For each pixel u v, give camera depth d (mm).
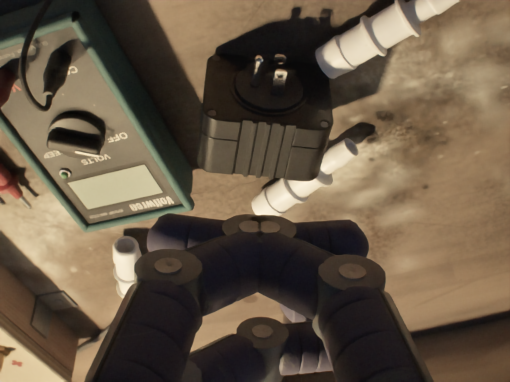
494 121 449
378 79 426
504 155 472
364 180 492
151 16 395
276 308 612
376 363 180
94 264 569
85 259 564
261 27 400
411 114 446
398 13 370
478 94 433
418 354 187
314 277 220
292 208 514
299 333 262
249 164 399
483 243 544
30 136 419
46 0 351
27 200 501
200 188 500
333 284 212
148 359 179
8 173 480
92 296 604
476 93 433
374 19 378
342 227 245
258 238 236
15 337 561
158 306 197
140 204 463
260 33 403
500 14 389
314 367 261
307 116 385
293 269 224
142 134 412
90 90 392
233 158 395
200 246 230
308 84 403
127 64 405
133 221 470
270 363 256
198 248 229
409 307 611
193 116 450
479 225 527
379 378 175
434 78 425
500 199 505
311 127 379
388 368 178
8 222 532
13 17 377
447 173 486
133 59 417
